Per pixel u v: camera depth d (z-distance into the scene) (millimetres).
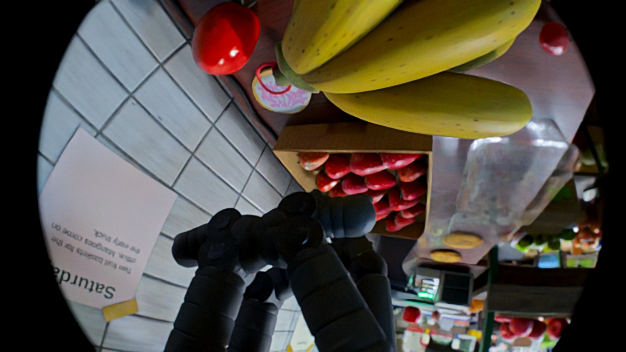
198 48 149
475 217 350
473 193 297
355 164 262
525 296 464
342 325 51
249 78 245
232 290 68
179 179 239
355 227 79
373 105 104
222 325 60
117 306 163
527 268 677
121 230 177
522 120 88
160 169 217
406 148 209
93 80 142
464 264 594
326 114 261
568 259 1903
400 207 315
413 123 101
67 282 120
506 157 219
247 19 153
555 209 558
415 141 210
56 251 116
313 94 240
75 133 133
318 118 271
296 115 278
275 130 318
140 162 196
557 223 594
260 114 297
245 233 79
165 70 209
